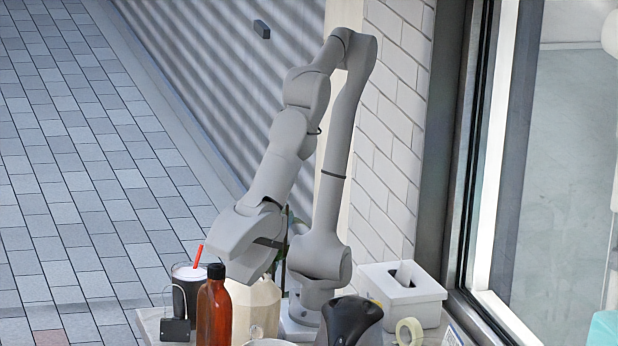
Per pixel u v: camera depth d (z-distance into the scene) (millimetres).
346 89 2854
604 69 4031
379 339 2488
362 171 4092
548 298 4249
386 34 3861
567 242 4198
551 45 3962
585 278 4256
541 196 4123
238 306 2814
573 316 4292
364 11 4003
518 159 3820
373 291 2990
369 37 2836
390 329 2944
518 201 3835
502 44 3632
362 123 4069
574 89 4030
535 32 3689
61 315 4790
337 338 2431
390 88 3857
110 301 4897
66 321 4755
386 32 3860
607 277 4273
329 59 2723
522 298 4227
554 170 4104
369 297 3010
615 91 4064
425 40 3620
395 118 3836
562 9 3939
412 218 3768
